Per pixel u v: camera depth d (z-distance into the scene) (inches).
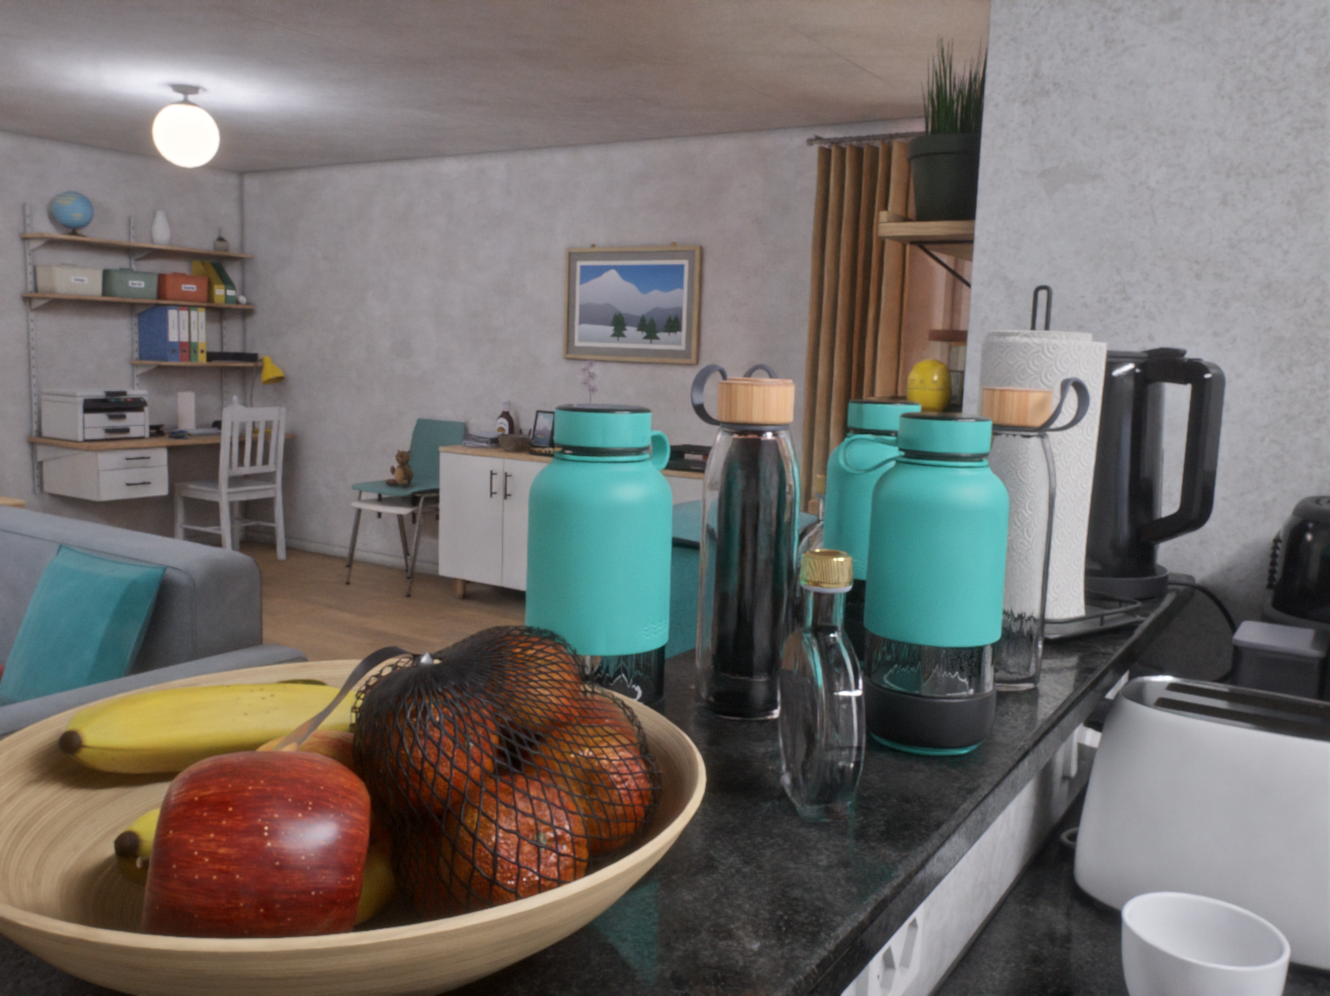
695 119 194.80
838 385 188.36
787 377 204.15
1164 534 45.37
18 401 239.49
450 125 208.28
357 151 241.29
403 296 253.60
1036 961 33.06
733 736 28.18
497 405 241.65
